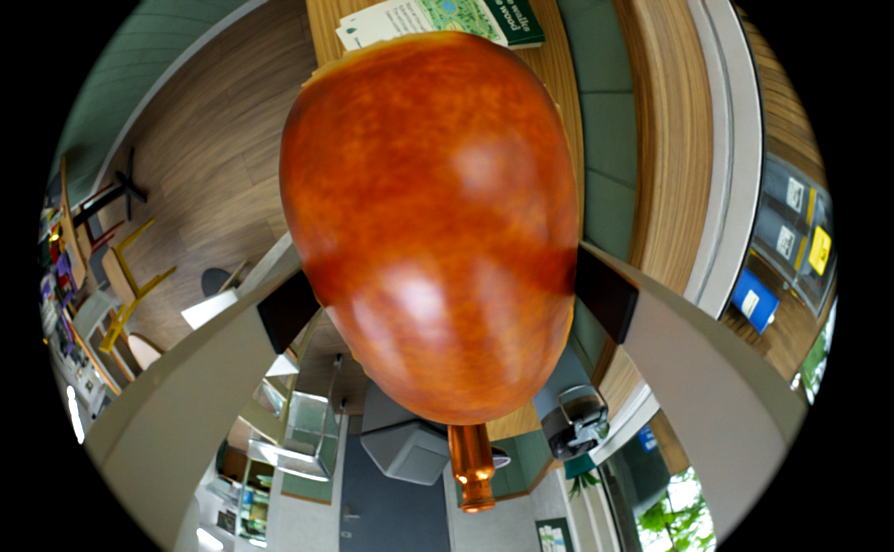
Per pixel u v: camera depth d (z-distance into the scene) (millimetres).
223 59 628
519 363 52
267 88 779
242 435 2738
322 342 1552
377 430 1045
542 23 201
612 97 203
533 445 985
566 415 220
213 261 1183
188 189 936
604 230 313
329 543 966
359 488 1444
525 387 61
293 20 619
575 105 261
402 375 53
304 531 1028
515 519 1075
